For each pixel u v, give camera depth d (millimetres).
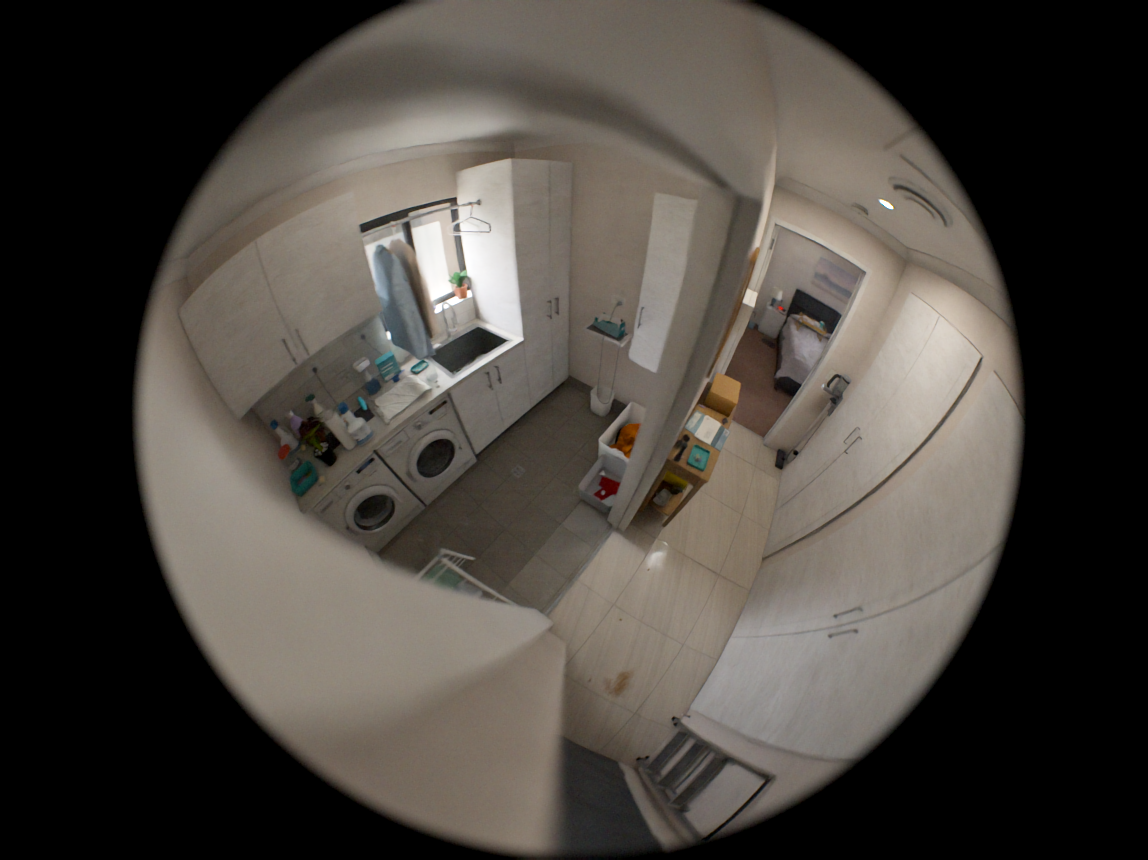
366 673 63
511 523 1905
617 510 1729
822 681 351
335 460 1137
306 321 838
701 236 531
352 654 67
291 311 736
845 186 518
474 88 53
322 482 1021
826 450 1492
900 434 679
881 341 1047
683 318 710
